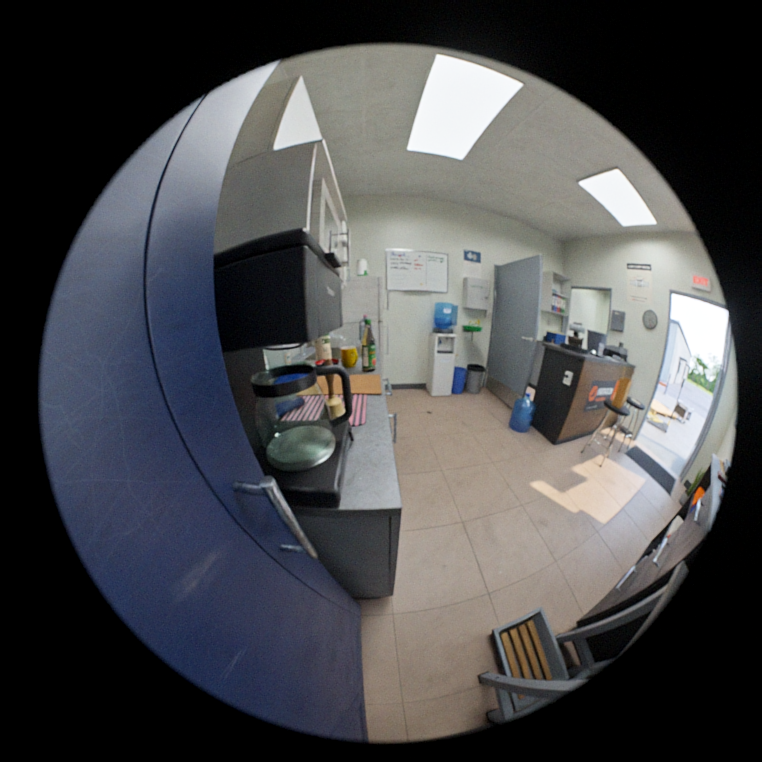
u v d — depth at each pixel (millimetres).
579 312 2514
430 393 2834
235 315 143
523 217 1821
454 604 561
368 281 1804
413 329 2715
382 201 1911
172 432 65
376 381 744
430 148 881
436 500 1206
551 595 433
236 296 136
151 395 52
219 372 110
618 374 1308
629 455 1119
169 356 64
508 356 2422
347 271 2317
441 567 766
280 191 259
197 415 87
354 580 426
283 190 259
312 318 163
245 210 263
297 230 121
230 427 121
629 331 1316
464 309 2632
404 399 2732
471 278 2312
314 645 120
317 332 181
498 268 2315
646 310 936
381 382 746
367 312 1935
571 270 2132
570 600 346
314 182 307
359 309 1916
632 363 1344
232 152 150
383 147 921
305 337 160
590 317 2537
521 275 1860
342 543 301
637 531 420
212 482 91
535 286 1667
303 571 189
